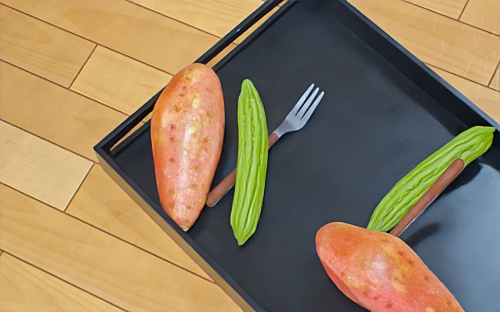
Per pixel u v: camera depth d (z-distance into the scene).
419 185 1.318
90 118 1.450
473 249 1.316
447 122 1.392
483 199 1.343
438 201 1.347
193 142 1.322
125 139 1.409
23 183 1.416
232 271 1.329
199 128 1.324
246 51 1.463
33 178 1.418
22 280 1.358
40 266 1.364
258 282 1.320
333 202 1.357
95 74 1.479
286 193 1.368
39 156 1.432
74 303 1.339
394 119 1.400
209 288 1.333
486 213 1.335
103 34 1.506
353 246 1.239
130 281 1.346
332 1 1.447
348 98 1.419
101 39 1.503
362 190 1.361
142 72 1.474
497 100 1.412
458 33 1.460
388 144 1.386
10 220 1.395
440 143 1.380
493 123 1.335
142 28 1.505
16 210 1.400
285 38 1.466
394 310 1.231
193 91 1.343
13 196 1.409
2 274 1.364
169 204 1.328
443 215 1.338
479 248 1.316
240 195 1.333
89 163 1.421
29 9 1.534
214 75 1.371
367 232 1.255
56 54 1.498
